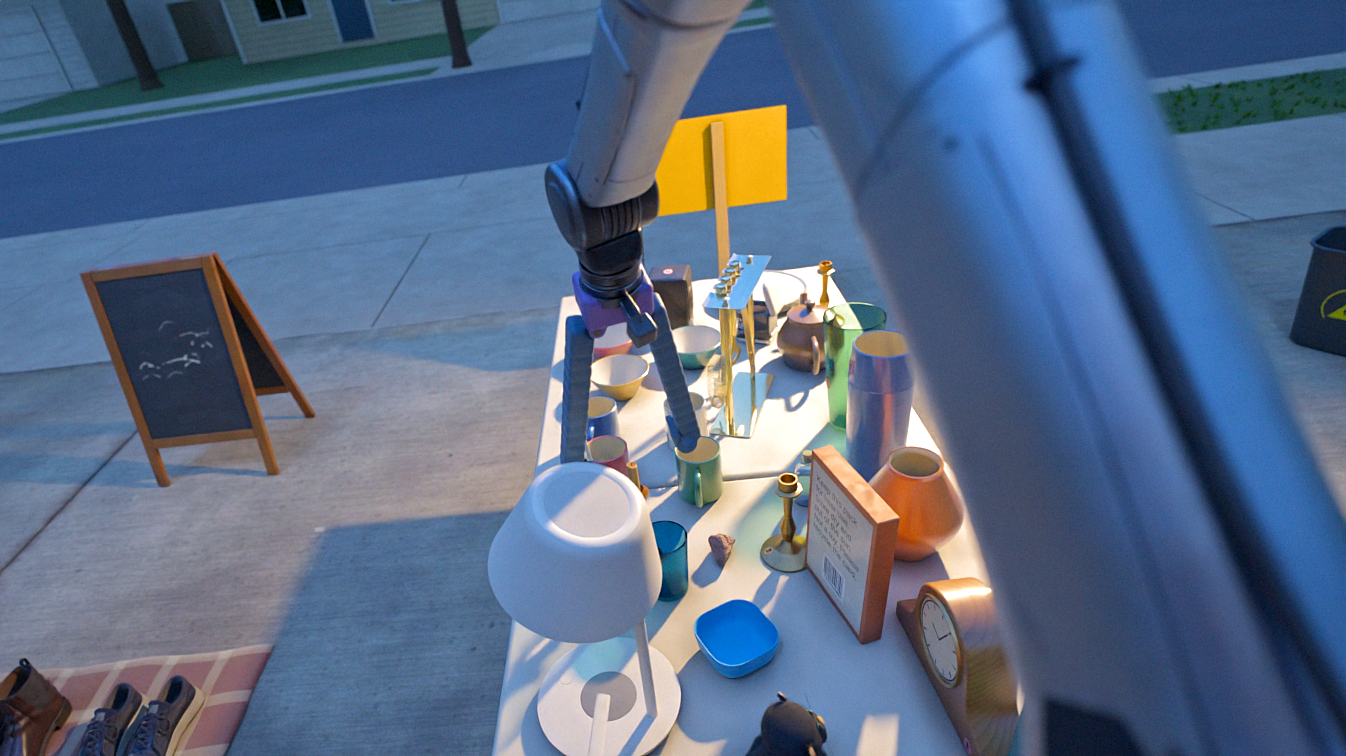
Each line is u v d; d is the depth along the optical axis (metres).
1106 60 0.201
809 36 0.252
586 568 0.719
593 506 0.757
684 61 0.434
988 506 0.234
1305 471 0.188
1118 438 0.192
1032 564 0.221
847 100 0.244
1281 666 0.178
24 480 3.107
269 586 2.338
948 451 0.248
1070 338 0.197
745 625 1.027
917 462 1.093
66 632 2.290
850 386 1.163
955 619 0.824
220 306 2.639
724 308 1.274
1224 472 0.178
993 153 0.203
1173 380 0.183
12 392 3.893
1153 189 0.197
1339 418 2.303
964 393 0.231
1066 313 0.197
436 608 2.157
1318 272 2.507
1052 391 0.201
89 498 2.918
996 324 0.210
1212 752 0.184
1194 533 0.185
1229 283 0.198
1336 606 0.181
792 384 1.546
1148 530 0.190
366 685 1.957
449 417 3.056
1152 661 0.191
